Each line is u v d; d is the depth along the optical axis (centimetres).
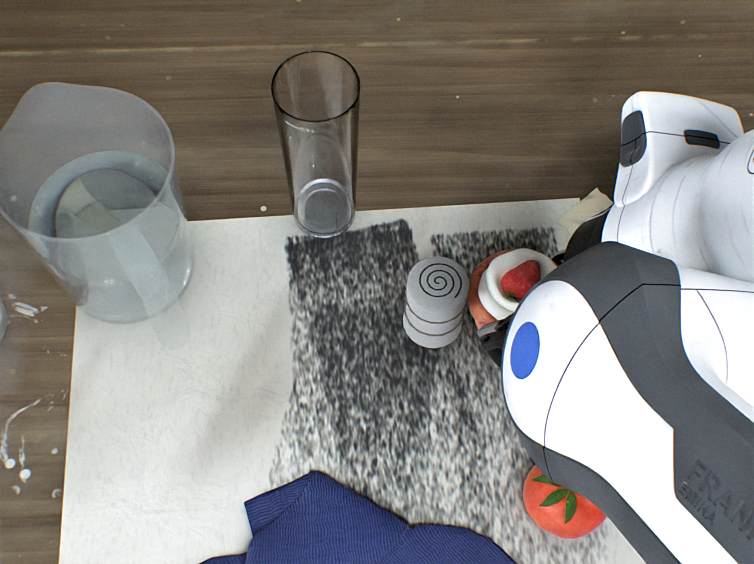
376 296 73.9
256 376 70.8
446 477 67.6
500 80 83.5
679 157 50.3
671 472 31.3
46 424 69.1
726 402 31.3
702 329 35.5
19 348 71.7
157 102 82.0
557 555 65.3
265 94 82.5
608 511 34.3
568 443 36.0
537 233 76.6
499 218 77.1
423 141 80.5
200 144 80.1
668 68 84.3
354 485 67.3
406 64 84.1
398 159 79.7
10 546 65.2
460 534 65.5
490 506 66.7
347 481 67.4
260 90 82.7
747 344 36.3
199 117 81.3
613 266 36.9
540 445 37.9
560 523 62.8
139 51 84.4
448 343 71.7
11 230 76.2
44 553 65.0
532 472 64.6
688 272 38.3
